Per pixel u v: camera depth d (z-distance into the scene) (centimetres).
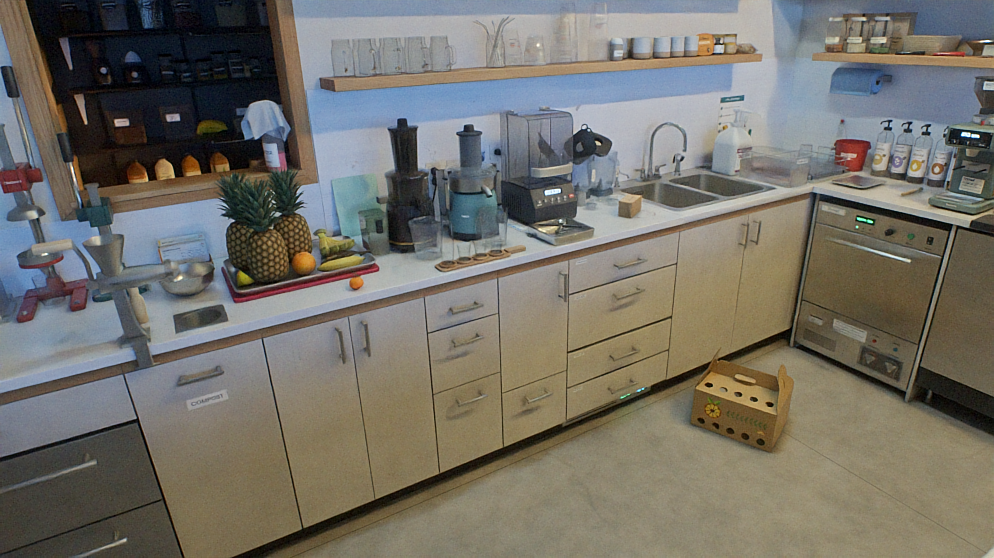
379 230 208.3
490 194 216.2
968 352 247.0
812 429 259.2
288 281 185.0
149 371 159.4
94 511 163.3
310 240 205.0
